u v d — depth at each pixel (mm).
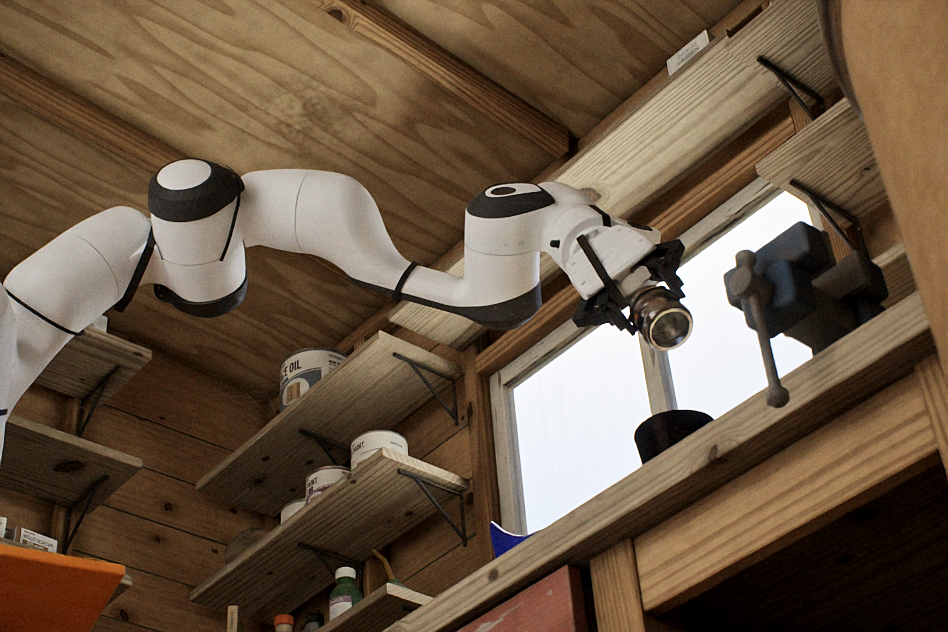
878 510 1465
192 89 2803
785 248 1349
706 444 1388
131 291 1877
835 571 1559
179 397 3338
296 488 3184
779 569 1549
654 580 1433
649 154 2521
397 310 2816
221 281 1911
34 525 2916
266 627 3129
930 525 1495
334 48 2728
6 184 2991
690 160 2538
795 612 1628
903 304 1263
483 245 1855
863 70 958
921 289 896
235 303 1950
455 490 2735
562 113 2838
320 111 2840
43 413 3070
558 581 1500
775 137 2431
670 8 2654
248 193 1915
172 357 3389
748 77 2396
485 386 2859
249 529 3049
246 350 3368
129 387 3258
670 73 2523
